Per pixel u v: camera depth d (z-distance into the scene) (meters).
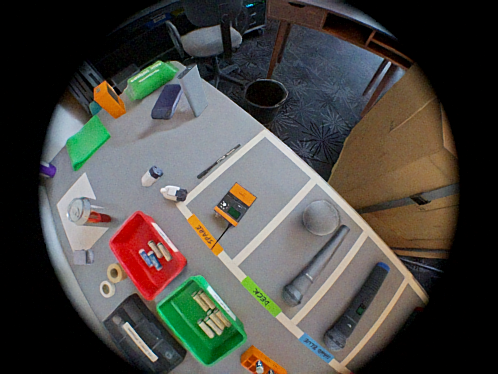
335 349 0.243
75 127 0.872
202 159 0.406
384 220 0.695
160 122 0.442
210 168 0.392
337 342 0.246
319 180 0.391
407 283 0.313
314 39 1.751
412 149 0.374
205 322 0.297
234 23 1.008
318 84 1.468
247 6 1.282
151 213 0.366
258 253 0.343
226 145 0.418
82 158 0.401
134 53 1.387
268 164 0.403
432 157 0.300
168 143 0.421
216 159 0.406
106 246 0.340
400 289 0.310
